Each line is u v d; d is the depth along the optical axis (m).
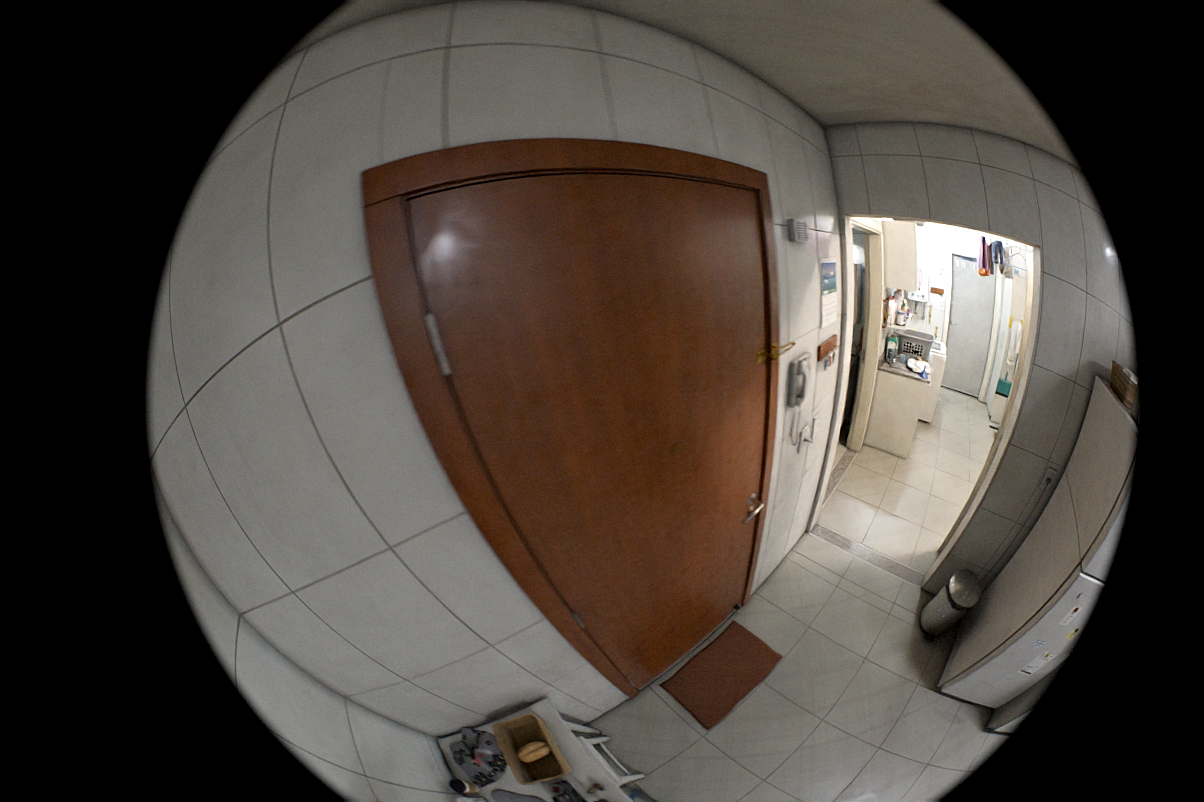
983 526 0.829
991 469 0.829
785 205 0.797
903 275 1.833
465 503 0.441
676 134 0.498
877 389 2.429
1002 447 0.748
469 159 0.300
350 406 0.303
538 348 0.474
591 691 0.892
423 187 0.278
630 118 0.428
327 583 0.281
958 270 2.488
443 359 0.374
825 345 1.195
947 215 0.662
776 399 0.997
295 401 0.238
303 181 0.148
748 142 0.629
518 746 0.501
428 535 0.417
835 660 1.076
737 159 0.621
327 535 0.288
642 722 1.006
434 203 0.305
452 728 0.493
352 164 0.196
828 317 1.176
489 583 0.513
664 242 0.565
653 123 0.459
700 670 1.260
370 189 0.228
